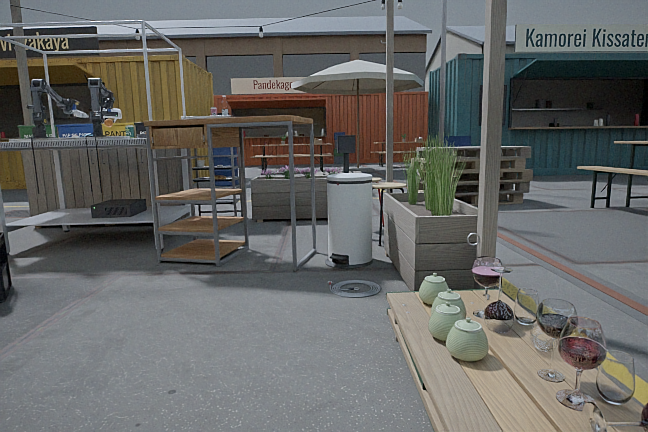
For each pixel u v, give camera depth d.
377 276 2.609
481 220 1.986
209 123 2.718
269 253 3.204
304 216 4.470
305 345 1.740
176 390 1.433
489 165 1.924
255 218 4.464
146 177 4.279
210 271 2.779
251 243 3.535
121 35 3.418
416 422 1.246
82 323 1.990
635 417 1.002
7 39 3.381
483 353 1.259
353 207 2.745
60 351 1.717
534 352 1.329
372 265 2.842
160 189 4.303
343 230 2.780
